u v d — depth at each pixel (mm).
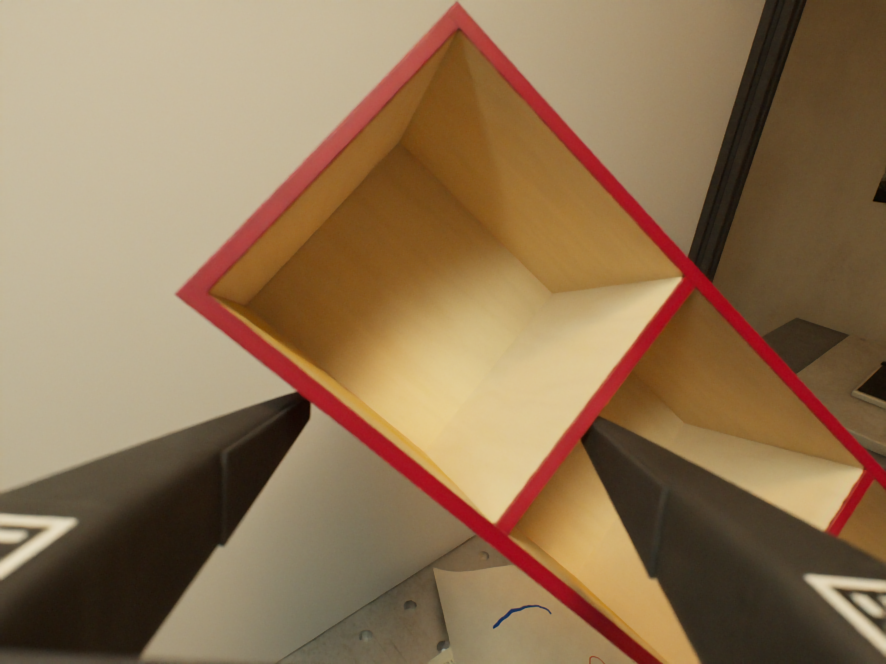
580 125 453
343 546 465
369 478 452
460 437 206
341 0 285
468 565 576
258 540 397
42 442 274
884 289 1337
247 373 336
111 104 239
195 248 285
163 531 82
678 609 94
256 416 127
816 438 186
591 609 152
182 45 247
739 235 1561
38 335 255
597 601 196
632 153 520
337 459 418
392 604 527
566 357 182
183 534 89
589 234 176
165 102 251
